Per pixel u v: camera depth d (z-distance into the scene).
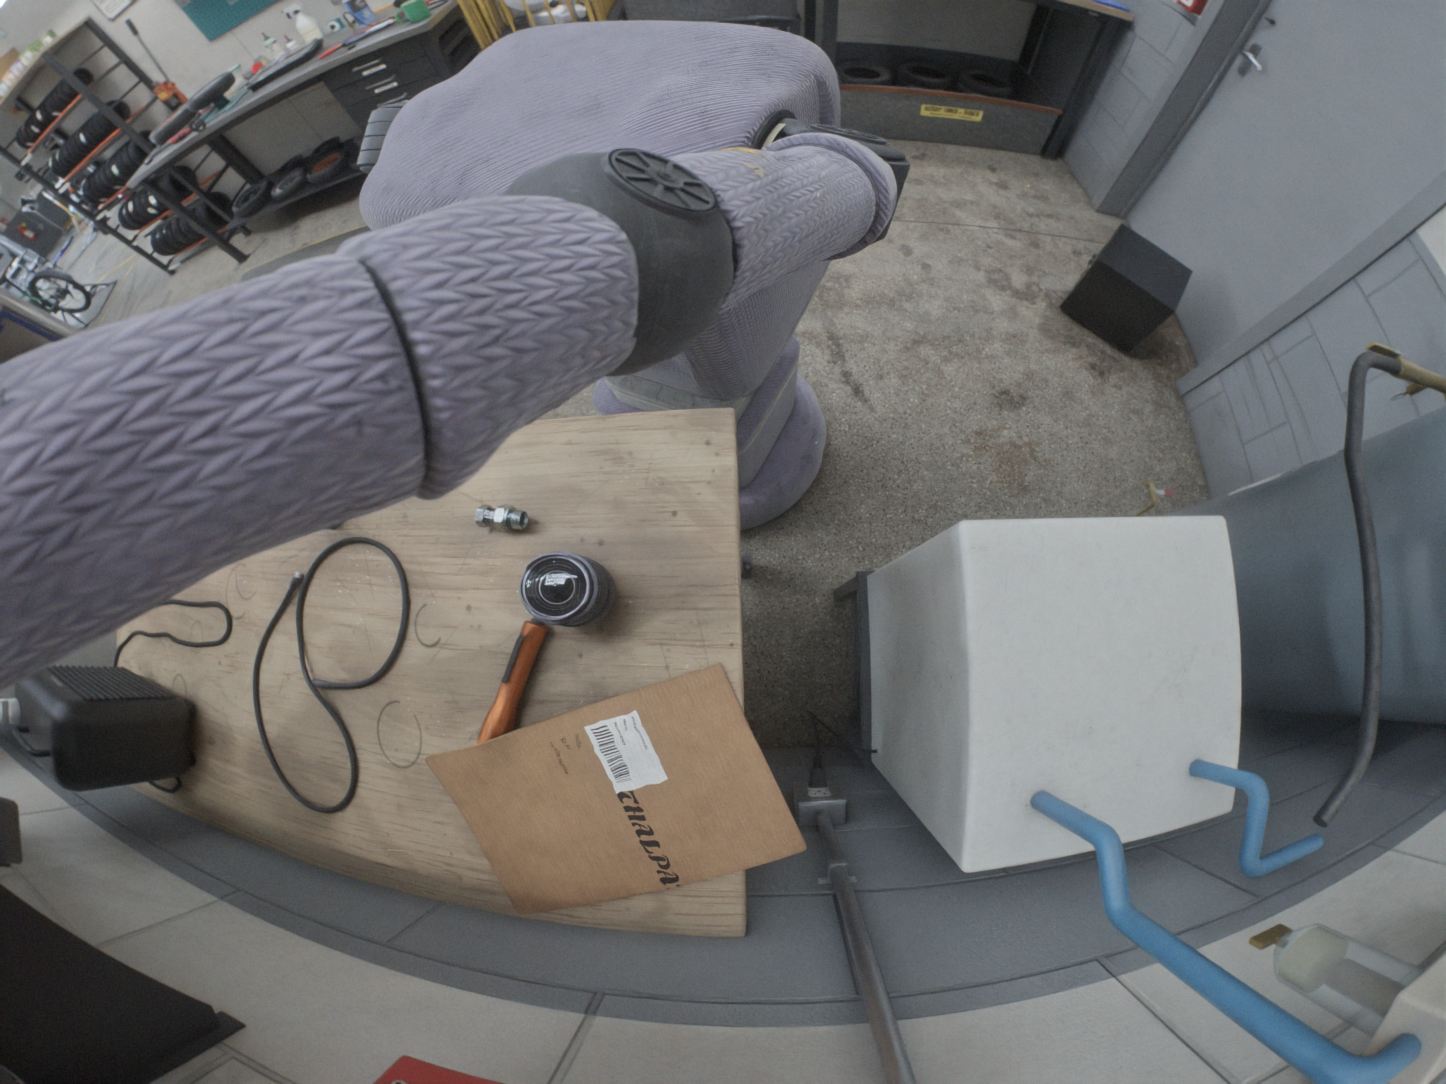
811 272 0.610
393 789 0.458
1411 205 0.331
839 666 1.321
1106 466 1.363
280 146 1.735
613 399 1.024
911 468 1.412
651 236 0.132
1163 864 0.398
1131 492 1.340
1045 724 0.432
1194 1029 0.147
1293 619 0.508
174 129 1.067
